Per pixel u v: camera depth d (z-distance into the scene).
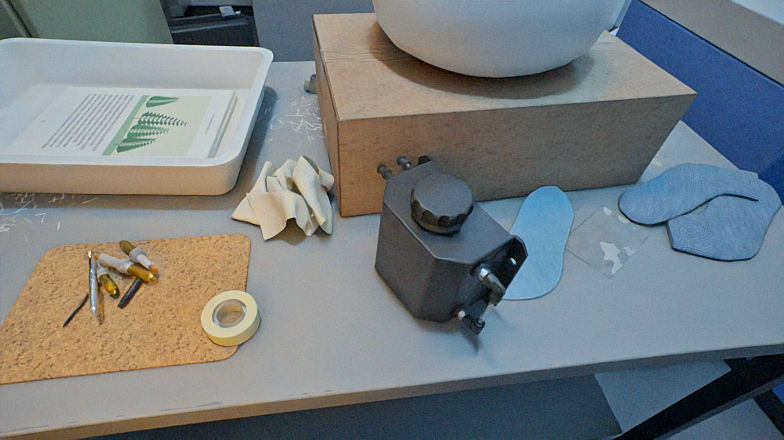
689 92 0.507
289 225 0.528
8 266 0.466
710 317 0.460
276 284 0.465
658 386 1.323
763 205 0.583
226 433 0.863
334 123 0.459
